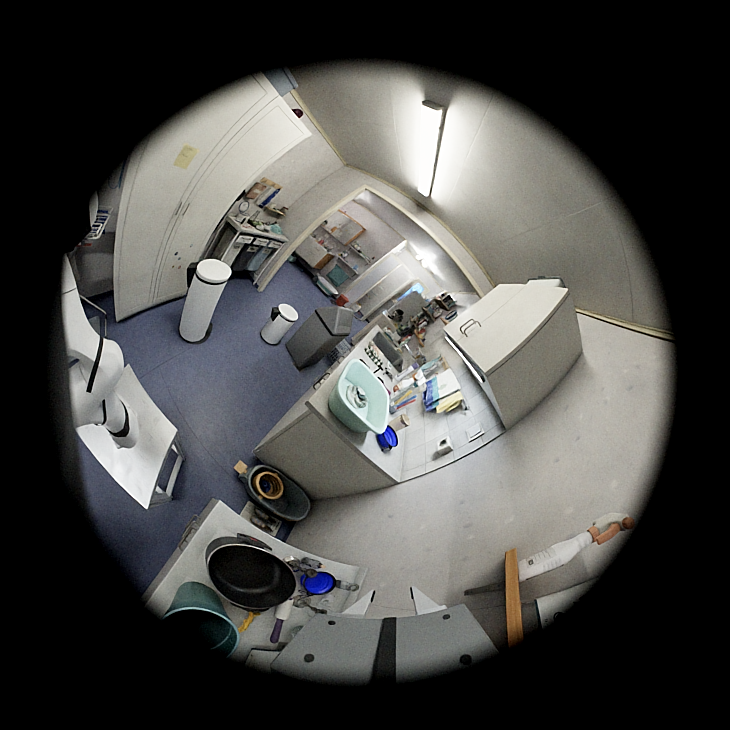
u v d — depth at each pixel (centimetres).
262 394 154.3
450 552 27.3
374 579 29.2
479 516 33.8
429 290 478.5
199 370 109.4
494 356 50.5
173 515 26.4
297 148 47.6
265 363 177.3
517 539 13.0
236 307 179.6
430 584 17.0
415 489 68.7
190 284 77.5
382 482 81.8
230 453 98.8
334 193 147.4
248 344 170.6
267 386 164.0
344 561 45.3
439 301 300.8
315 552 57.4
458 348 86.5
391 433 96.0
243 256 158.0
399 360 224.0
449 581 14.6
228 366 137.8
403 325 365.3
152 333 69.3
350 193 144.0
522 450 40.4
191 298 82.2
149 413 27.6
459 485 53.5
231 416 117.1
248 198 95.7
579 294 25.0
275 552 27.4
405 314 377.5
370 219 345.3
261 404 147.5
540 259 47.2
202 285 79.5
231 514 28.4
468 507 41.0
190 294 80.3
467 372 112.5
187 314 89.5
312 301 352.7
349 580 29.8
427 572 23.4
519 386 46.8
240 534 22.8
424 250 312.0
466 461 61.2
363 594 21.4
